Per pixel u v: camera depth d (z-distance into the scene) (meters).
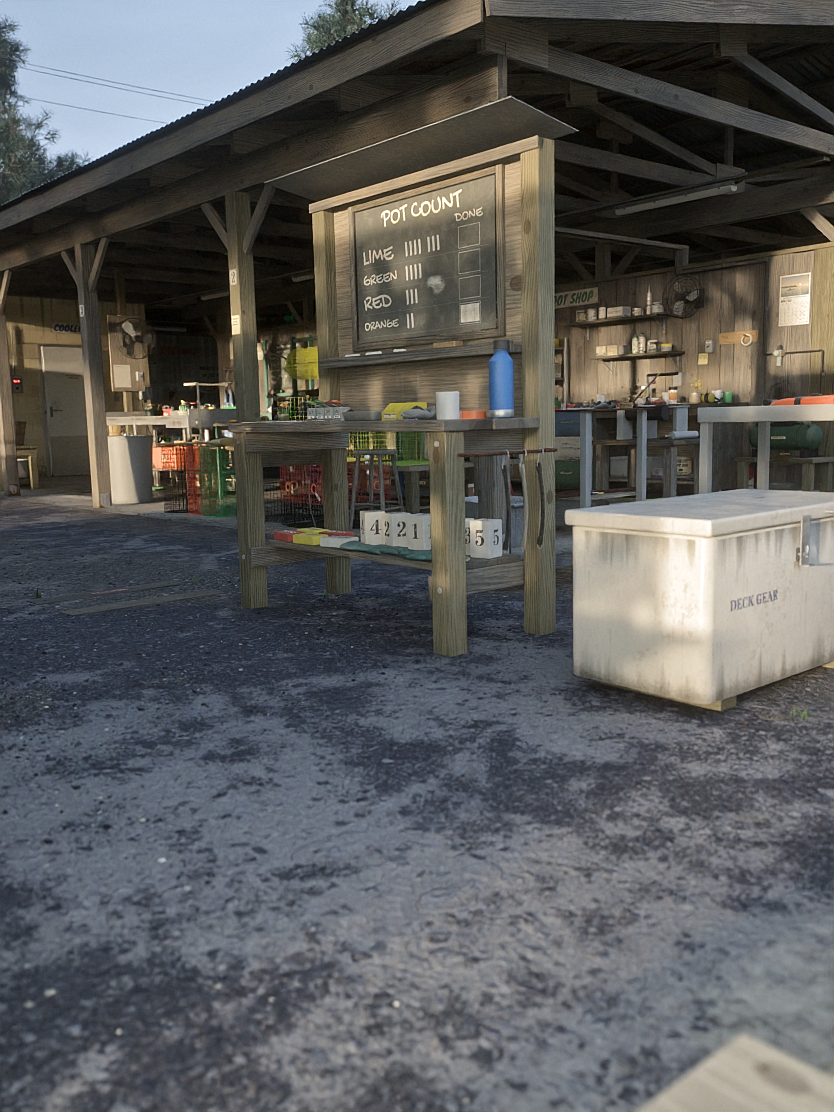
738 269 9.206
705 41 6.695
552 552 3.812
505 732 2.661
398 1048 1.353
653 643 2.828
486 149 3.854
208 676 3.316
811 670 3.222
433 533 3.499
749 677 2.850
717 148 10.916
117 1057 1.353
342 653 3.591
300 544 4.312
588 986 1.487
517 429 3.756
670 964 1.541
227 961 1.578
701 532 2.655
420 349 4.074
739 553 2.761
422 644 3.703
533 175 3.601
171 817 2.149
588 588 2.985
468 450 3.599
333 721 2.793
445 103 5.783
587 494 6.587
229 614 4.361
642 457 6.939
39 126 31.934
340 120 6.512
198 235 12.849
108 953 1.612
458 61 6.727
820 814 2.092
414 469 7.767
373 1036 1.380
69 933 1.679
